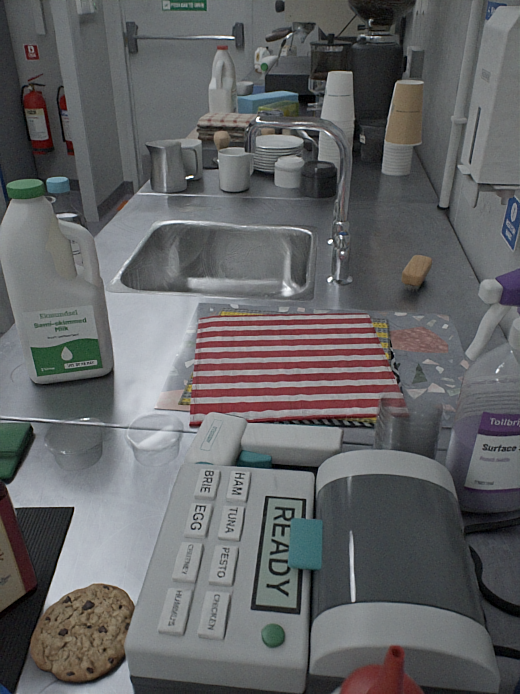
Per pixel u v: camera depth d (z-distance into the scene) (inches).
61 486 24.58
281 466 25.63
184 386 30.59
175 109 162.39
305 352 32.86
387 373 31.11
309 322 35.76
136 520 23.04
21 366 32.24
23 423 27.04
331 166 56.82
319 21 94.70
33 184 26.77
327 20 94.51
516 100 27.92
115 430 27.66
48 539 22.10
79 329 29.33
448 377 31.34
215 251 52.29
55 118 164.62
